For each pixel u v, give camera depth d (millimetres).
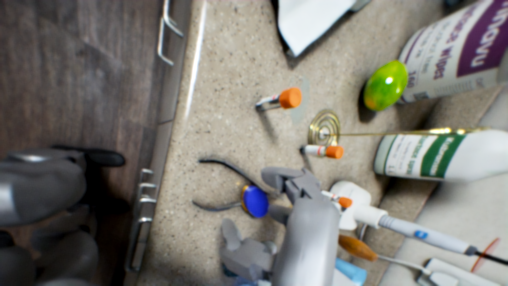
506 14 266
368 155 419
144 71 838
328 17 234
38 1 688
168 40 845
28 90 725
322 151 267
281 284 111
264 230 336
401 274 487
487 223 398
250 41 218
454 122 445
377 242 521
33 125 753
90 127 816
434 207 459
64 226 626
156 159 645
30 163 413
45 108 752
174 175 225
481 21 280
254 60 227
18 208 325
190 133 218
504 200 389
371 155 425
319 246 114
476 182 418
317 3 236
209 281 312
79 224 673
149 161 953
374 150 424
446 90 330
